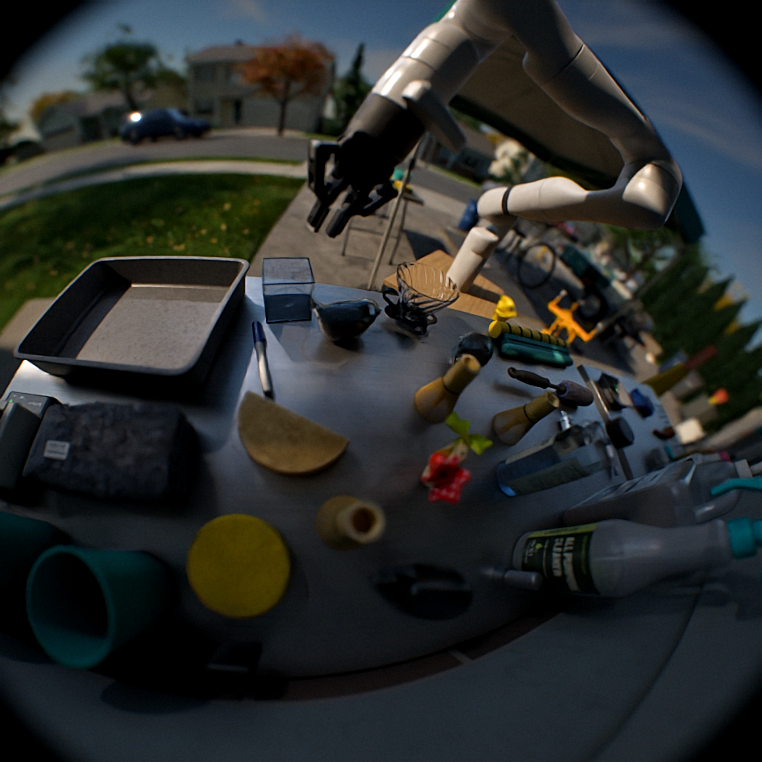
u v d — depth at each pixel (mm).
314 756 57
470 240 597
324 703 109
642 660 69
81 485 124
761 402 2200
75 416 148
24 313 824
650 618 107
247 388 290
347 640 172
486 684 116
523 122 1989
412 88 108
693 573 123
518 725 65
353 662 160
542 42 68
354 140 171
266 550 185
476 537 265
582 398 441
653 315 5533
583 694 69
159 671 81
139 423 171
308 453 242
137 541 160
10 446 102
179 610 141
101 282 279
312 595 190
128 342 262
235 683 116
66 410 147
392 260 2246
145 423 174
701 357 869
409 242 2788
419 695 117
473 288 779
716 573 90
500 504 298
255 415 248
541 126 1901
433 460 267
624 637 104
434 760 53
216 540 175
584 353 2727
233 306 327
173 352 279
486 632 199
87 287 250
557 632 158
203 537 172
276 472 234
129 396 230
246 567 171
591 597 198
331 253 2122
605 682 70
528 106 1611
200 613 148
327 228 277
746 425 1867
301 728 79
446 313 505
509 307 1531
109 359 239
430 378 386
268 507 226
